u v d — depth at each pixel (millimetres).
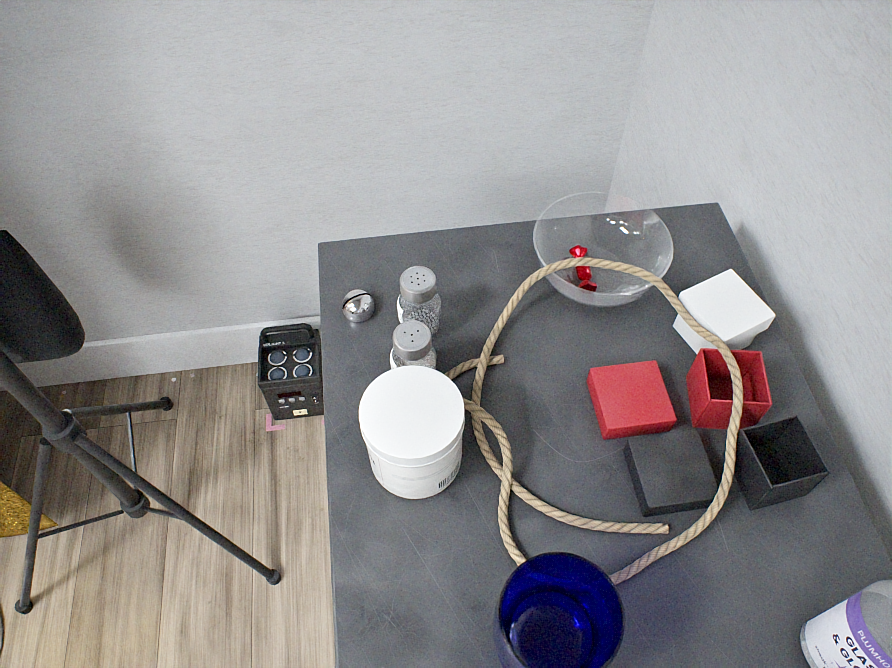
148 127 1127
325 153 1222
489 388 662
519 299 689
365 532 583
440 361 680
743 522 585
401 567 567
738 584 556
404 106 1164
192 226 1319
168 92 1081
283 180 1259
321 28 1030
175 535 1446
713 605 547
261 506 1482
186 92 1085
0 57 991
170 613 1356
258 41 1033
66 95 1058
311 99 1129
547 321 706
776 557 568
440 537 581
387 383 564
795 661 522
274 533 1449
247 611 1359
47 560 1415
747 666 521
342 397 657
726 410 607
